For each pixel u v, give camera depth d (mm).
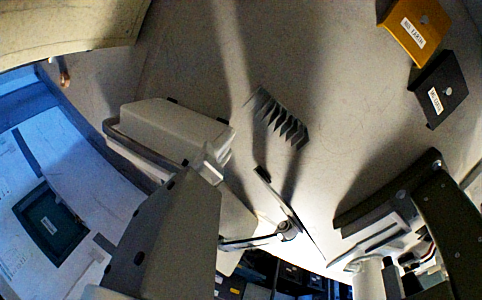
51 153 1402
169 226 61
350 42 164
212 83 239
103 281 55
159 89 265
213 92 246
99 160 1868
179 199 76
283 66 204
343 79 190
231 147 288
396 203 225
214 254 70
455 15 81
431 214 149
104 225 1431
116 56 250
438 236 121
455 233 100
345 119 215
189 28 203
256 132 262
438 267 315
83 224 1313
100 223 1413
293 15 167
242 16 181
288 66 202
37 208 1008
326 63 187
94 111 343
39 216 983
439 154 165
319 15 159
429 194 169
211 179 113
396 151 212
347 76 187
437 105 144
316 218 326
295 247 401
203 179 103
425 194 176
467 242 78
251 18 181
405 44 128
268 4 166
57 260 834
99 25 132
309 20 165
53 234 1008
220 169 117
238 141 278
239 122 261
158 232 57
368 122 207
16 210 738
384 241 250
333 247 369
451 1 73
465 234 86
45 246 836
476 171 156
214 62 222
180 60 231
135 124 186
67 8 80
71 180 1445
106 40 159
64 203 1231
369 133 214
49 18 69
